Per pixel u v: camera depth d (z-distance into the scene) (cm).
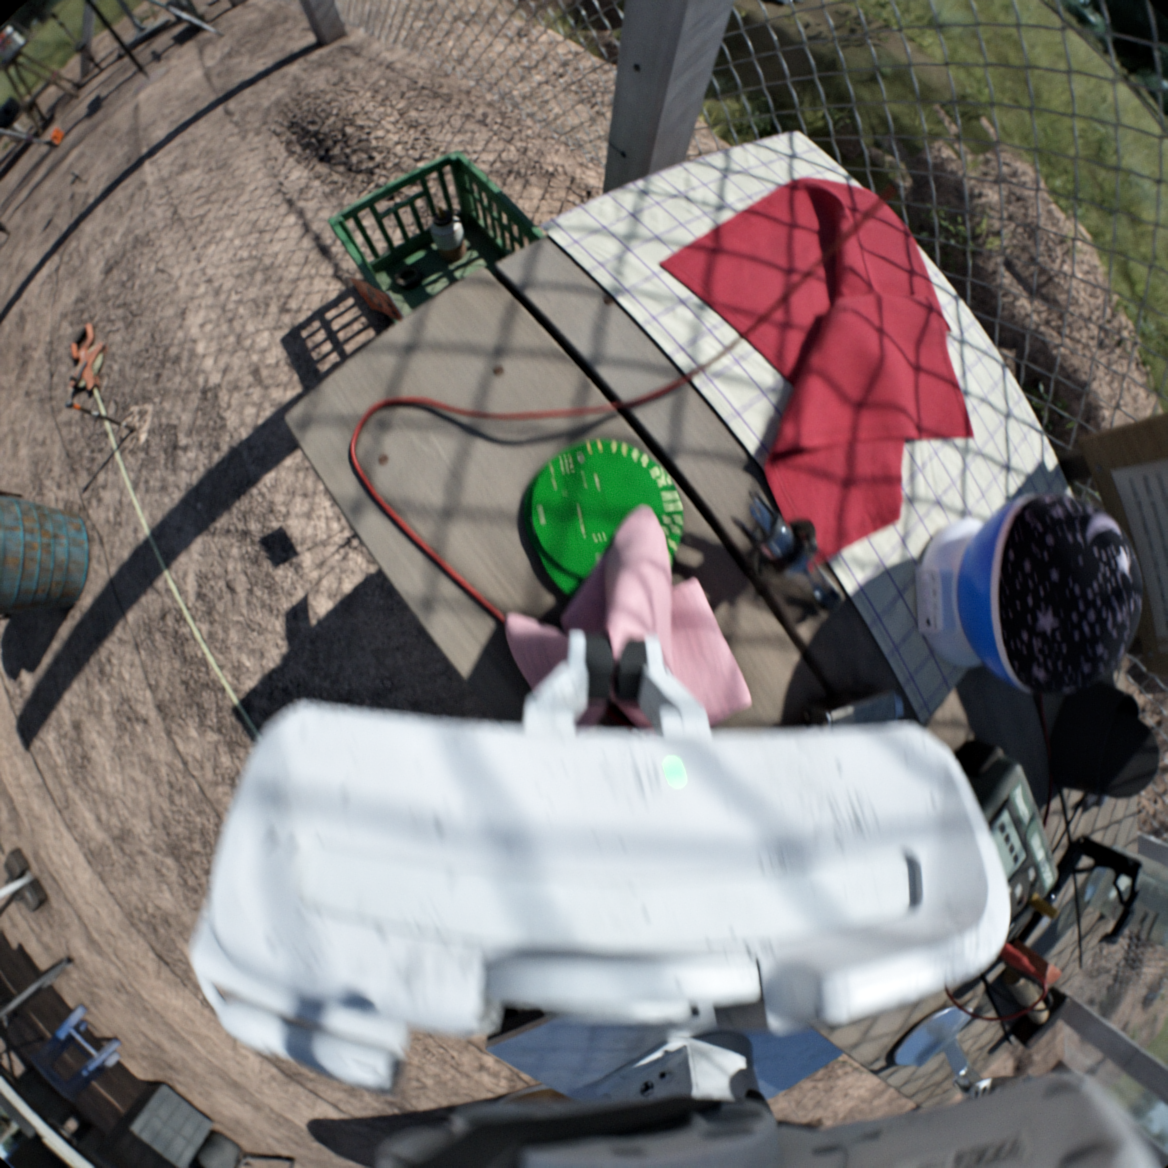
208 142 78.8
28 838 75.0
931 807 8.9
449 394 24.1
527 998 5.6
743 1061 35.7
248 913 6.4
